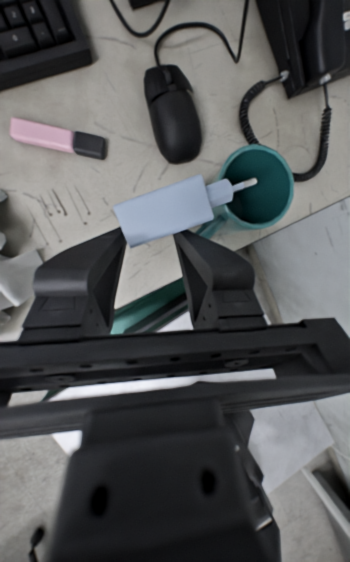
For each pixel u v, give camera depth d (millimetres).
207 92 253
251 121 265
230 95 258
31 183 229
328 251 606
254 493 256
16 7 191
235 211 265
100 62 231
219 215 189
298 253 729
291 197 182
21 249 233
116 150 241
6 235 229
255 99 264
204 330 71
